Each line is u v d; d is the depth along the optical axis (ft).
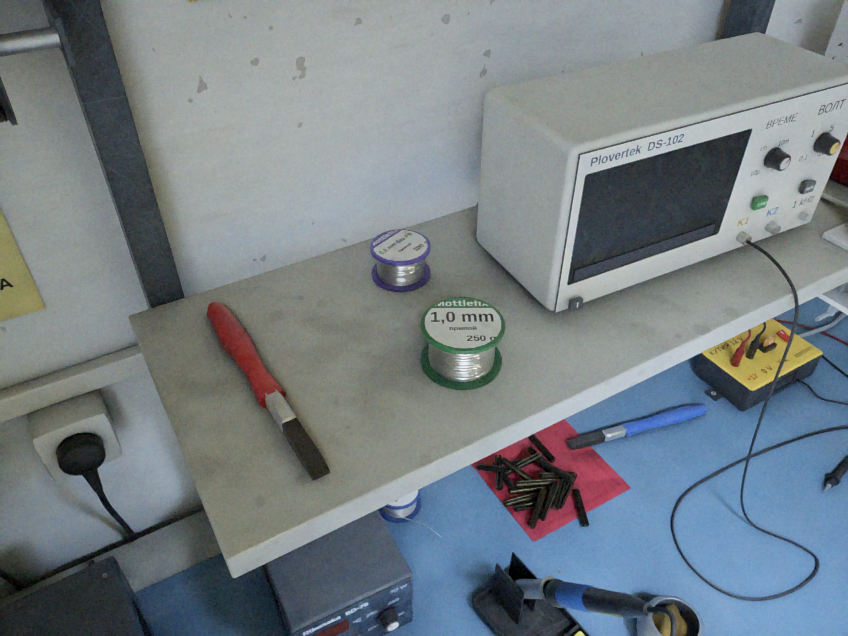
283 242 2.313
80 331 2.120
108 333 2.173
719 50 2.038
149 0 1.706
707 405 3.161
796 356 3.191
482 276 2.065
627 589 2.486
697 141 1.728
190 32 1.795
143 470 2.574
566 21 2.387
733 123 1.751
